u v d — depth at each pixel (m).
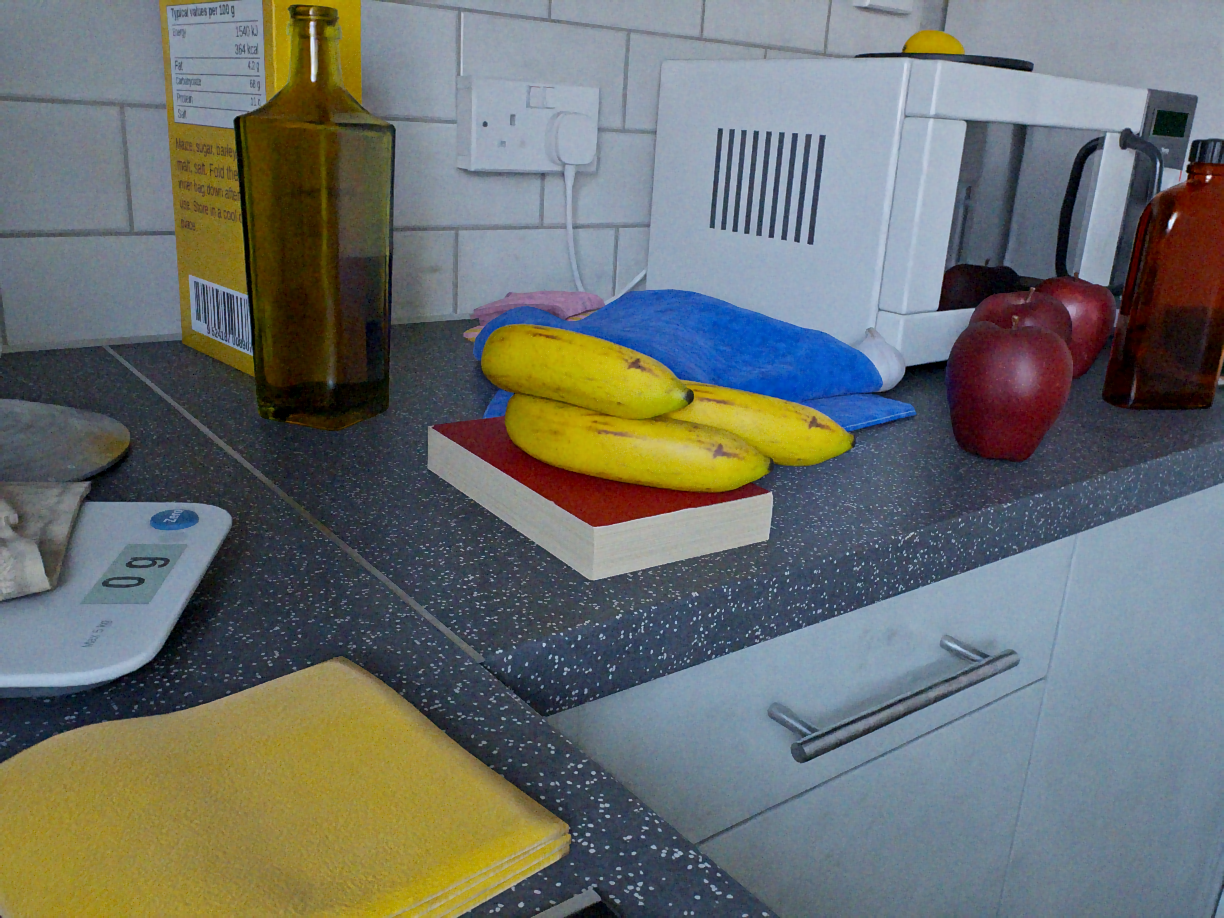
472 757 0.320
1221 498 0.909
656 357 0.721
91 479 0.565
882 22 1.304
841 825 0.678
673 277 1.085
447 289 1.040
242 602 0.437
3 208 0.793
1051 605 0.771
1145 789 0.997
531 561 0.495
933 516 0.586
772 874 0.645
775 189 0.957
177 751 0.308
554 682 0.431
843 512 0.583
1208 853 1.175
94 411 0.683
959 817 0.777
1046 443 0.743
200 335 0.850
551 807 0.320
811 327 0.948
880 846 0.717
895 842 0.728
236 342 0.801
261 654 0.398
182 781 0.292
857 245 0.895
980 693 0.743
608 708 0.514
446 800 0.299
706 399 0.530
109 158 0.827
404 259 1.003
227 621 0.421
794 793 0.635
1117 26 1.167
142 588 0.399
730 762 0.587
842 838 0.684
